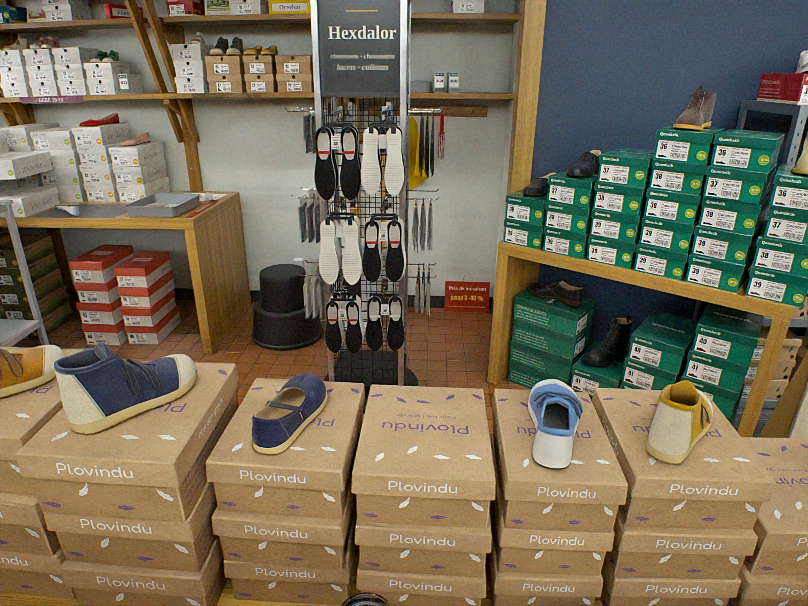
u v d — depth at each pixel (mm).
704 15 2326
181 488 624
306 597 739
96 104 3281
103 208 2973
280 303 3062
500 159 3270
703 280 1989
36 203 2877
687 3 2312
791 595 680
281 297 3049
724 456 663
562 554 679
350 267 2201
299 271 3124
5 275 3032
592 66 2445
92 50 3014
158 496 619
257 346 3147
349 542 746
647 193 2026
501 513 688
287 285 3034
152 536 650
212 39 3094
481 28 2987
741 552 653
